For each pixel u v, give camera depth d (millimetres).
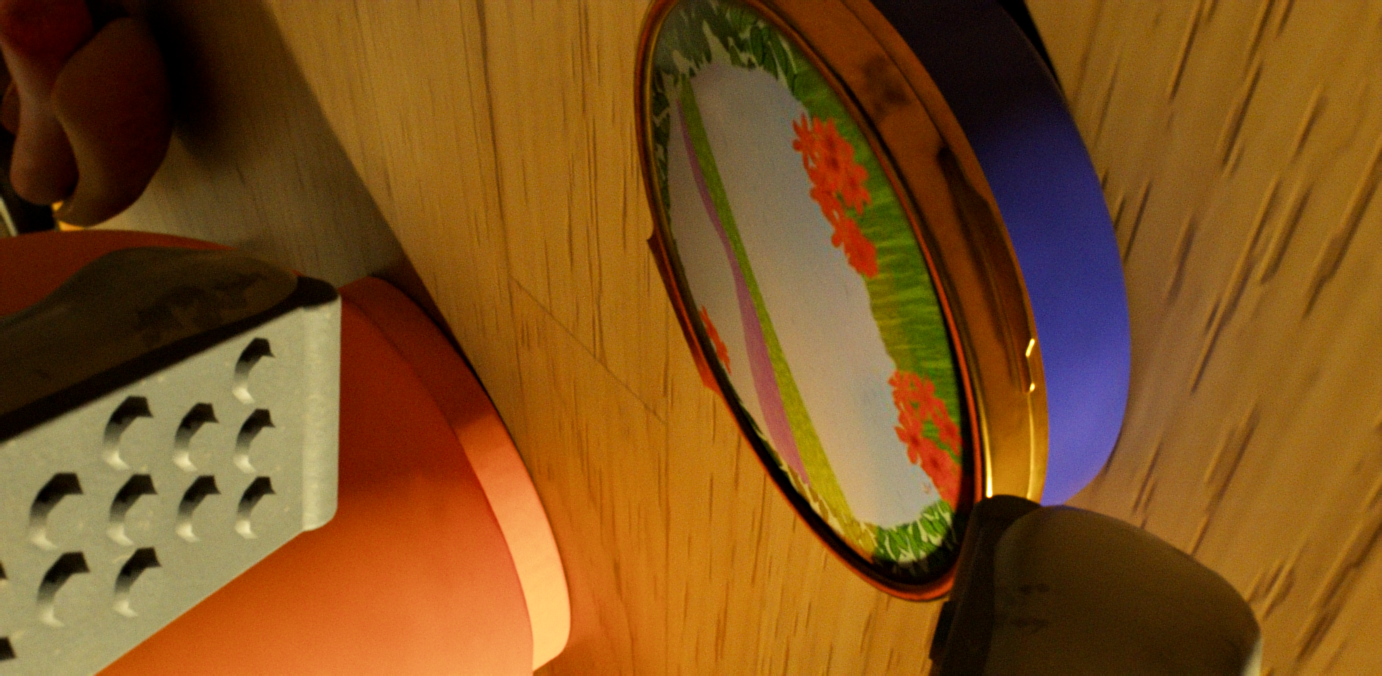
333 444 73
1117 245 94
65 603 57
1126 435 104
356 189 244
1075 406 95
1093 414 97
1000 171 88
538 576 235
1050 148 90
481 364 228
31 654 56
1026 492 94
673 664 214
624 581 216
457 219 207
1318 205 81
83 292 63
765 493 160
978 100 88
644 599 212
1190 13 83
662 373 170
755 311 104
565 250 178
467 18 171
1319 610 95
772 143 93
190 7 286
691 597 195
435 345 234
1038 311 89
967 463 91
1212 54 82
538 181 175
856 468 102
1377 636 92
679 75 100
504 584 223
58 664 58
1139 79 88
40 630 57
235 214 340
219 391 63
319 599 183
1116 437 102
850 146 86
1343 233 80
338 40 216
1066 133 91
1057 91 92
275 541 71
